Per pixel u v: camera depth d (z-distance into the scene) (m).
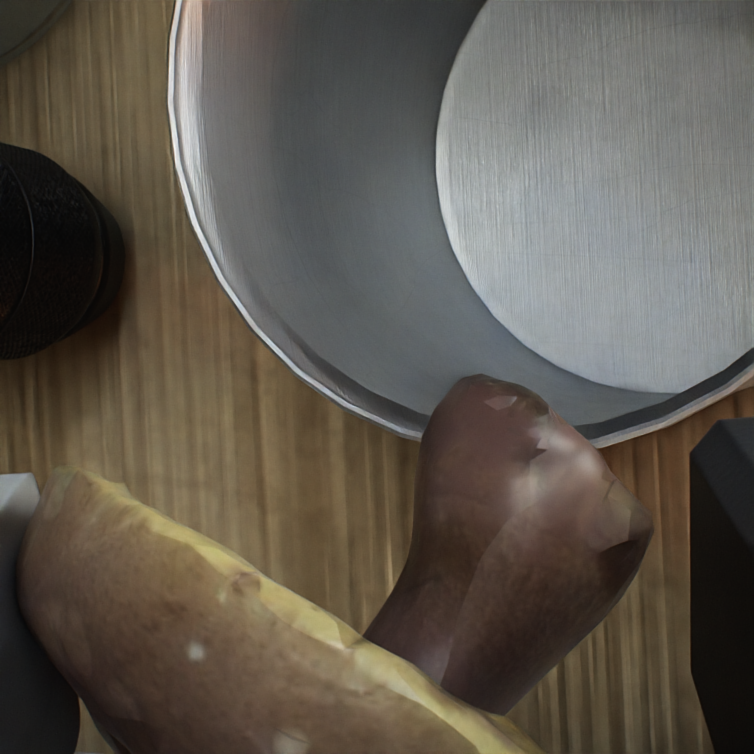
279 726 0.069
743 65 0.255
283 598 0.071
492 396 0.096
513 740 0.070
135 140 0.311
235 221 0.210
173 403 0.307
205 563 0.072
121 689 0.075
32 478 0.095
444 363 0.231
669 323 0.261
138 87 0.310
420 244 0.265
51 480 0.084
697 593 0.094
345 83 0.246
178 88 0.208
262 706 0.070
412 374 0.216
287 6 0.225
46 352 0.321
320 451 0.293
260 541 0.299
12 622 0.088
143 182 0.310
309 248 0.226
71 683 0.082
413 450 0.284
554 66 0.269
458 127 0.278
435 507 0.096
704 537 0.090
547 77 0.270
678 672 0.263
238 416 0.301
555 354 0.269
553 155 0.270
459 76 0.277
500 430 0.095
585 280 0.267
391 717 0.068
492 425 0.095
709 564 0.090
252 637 0.070
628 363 0.264
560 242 0.269
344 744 0.069
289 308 0.208
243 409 0.300
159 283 0.308
